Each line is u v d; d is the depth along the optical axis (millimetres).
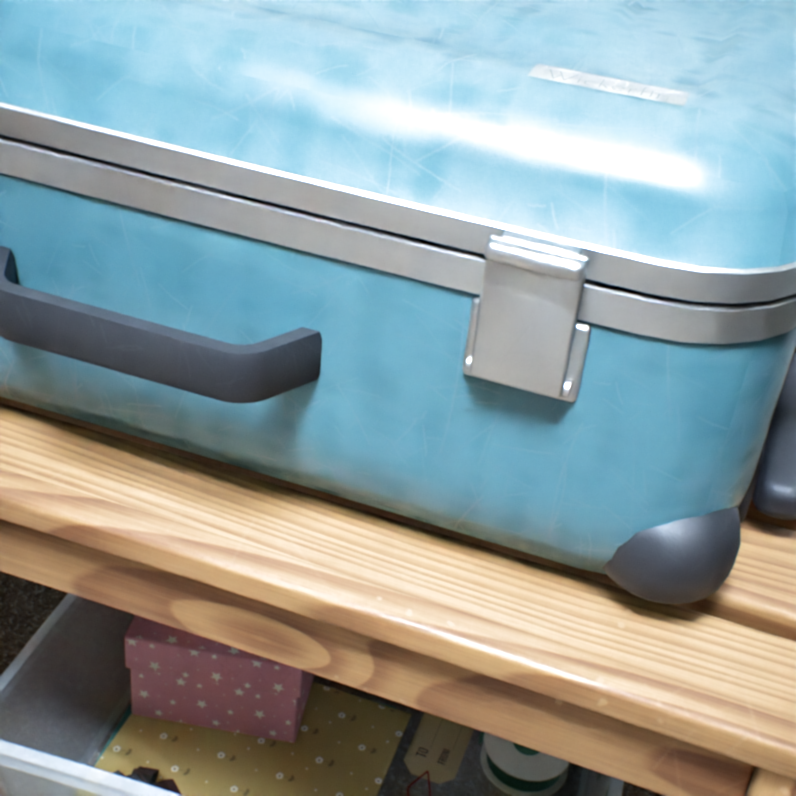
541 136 440
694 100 456
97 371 555
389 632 521
